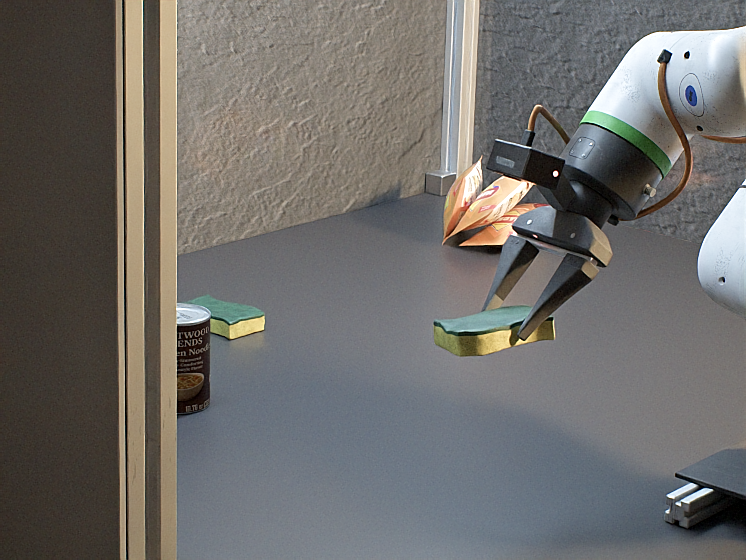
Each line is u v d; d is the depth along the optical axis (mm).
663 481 2139
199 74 2887
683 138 1917
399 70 3230
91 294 1086
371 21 3151
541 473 2151
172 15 1057
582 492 2103
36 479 1156
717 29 2987
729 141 2001
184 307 2320
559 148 3236
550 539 1983
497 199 2967
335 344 2556
